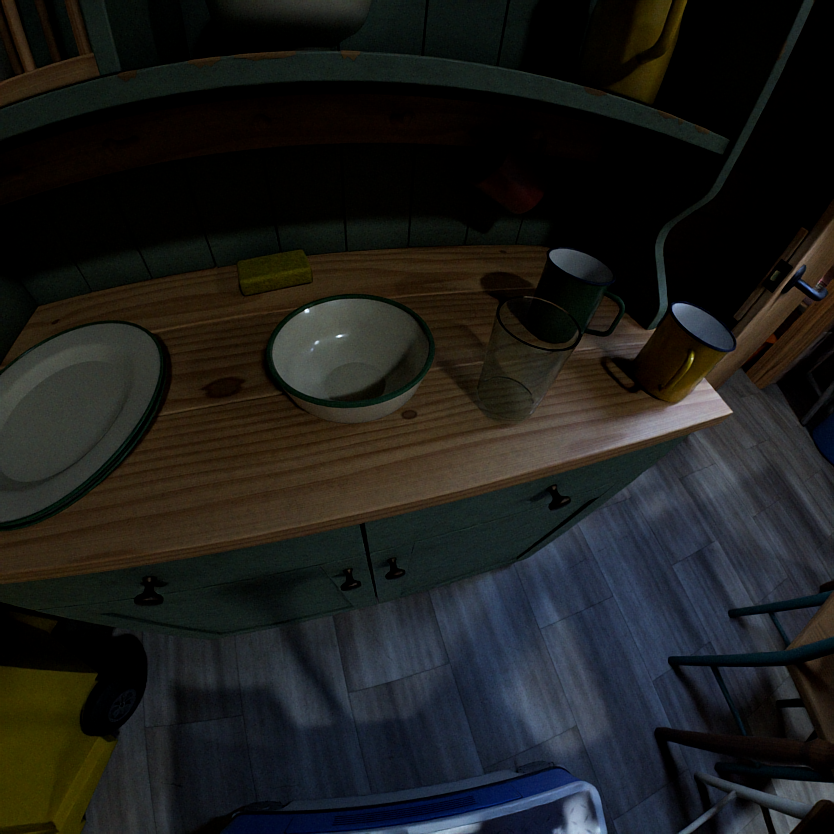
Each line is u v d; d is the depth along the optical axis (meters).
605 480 0.487
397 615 0.965
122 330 0.330
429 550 0.537
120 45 0.132
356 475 0.287
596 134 0.430
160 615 0.477
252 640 0.875
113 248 0.384
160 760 0.641
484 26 0.303
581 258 0.395
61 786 0.459
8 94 0.117
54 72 0.123
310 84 0.318
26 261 0.339
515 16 0.297
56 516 0.229
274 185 0.402
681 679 0.873
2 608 0.532
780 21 0.170
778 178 0.572
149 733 0.675
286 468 0.284
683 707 0.820
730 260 0.778
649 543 1.161
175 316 0.393
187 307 0.405
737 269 0.817
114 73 0.138
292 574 0.417
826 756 0.328
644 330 0.468
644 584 1.066
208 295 0.423
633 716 0.812
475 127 0.395
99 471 0.229
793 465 1.461
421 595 1.007
